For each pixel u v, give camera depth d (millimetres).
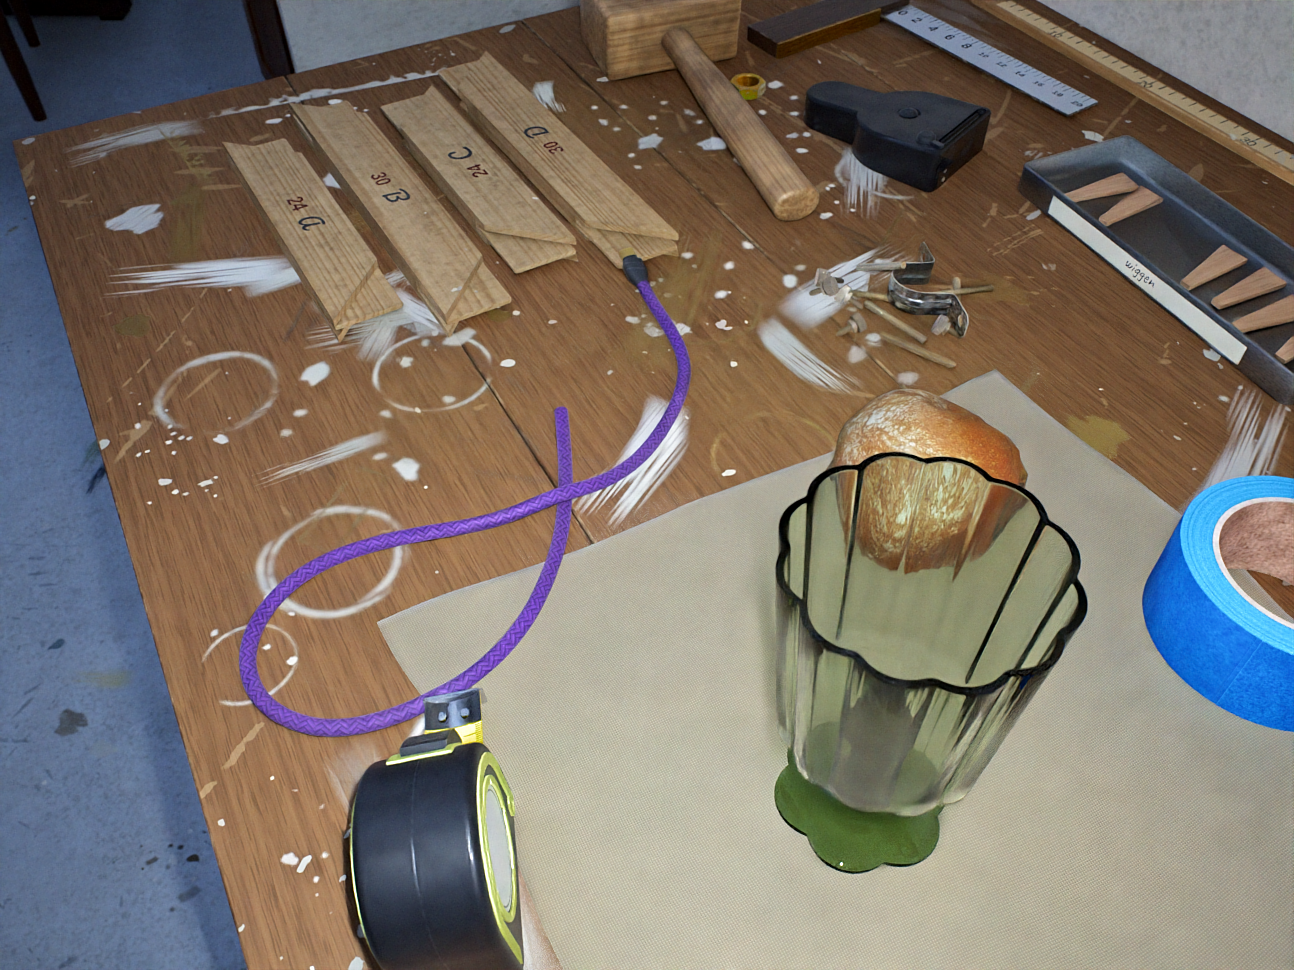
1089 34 943
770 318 686
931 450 521
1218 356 659
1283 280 697
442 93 881
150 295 705
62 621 1611
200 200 779
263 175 768
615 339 673
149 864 1361
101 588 1651
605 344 670
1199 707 493
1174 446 608
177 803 1415
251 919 434
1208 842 452
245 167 775
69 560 1688
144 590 545
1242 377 646
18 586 1655
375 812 380
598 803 466
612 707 495
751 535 565
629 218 729
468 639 523
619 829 458
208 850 1372
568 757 478
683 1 864
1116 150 794
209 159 816
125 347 671
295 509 581
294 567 554
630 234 733
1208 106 859
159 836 1385
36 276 2178
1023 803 463
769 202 749
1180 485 588
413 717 492
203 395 641
